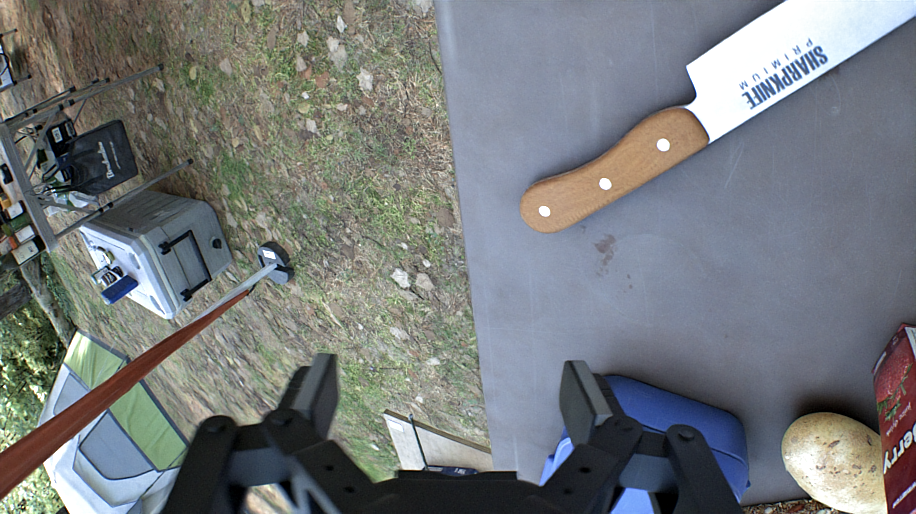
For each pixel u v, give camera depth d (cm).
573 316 34.6
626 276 30.7
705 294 28.5
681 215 26.8
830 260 23.3
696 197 25.8
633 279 30.6
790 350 27.3
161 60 182.6
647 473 13.3
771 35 18.7
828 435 24.8
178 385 450.2
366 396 240.5
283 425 12.7
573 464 11.4
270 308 241.8
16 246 140.8
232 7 147.3
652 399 32.9
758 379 29.6
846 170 20.6
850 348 25.0
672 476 13.1
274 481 12.8
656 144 23.8
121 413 538.2
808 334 26.1
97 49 207.1
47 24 226.8
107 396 139.9
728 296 27.8
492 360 41.5
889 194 19.9
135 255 192.2
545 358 38.2
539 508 9.6
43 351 848.5
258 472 12.5
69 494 501.2
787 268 24.9
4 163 134.6
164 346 162.8
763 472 33.4
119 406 534.2
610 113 25.7
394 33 125.5
